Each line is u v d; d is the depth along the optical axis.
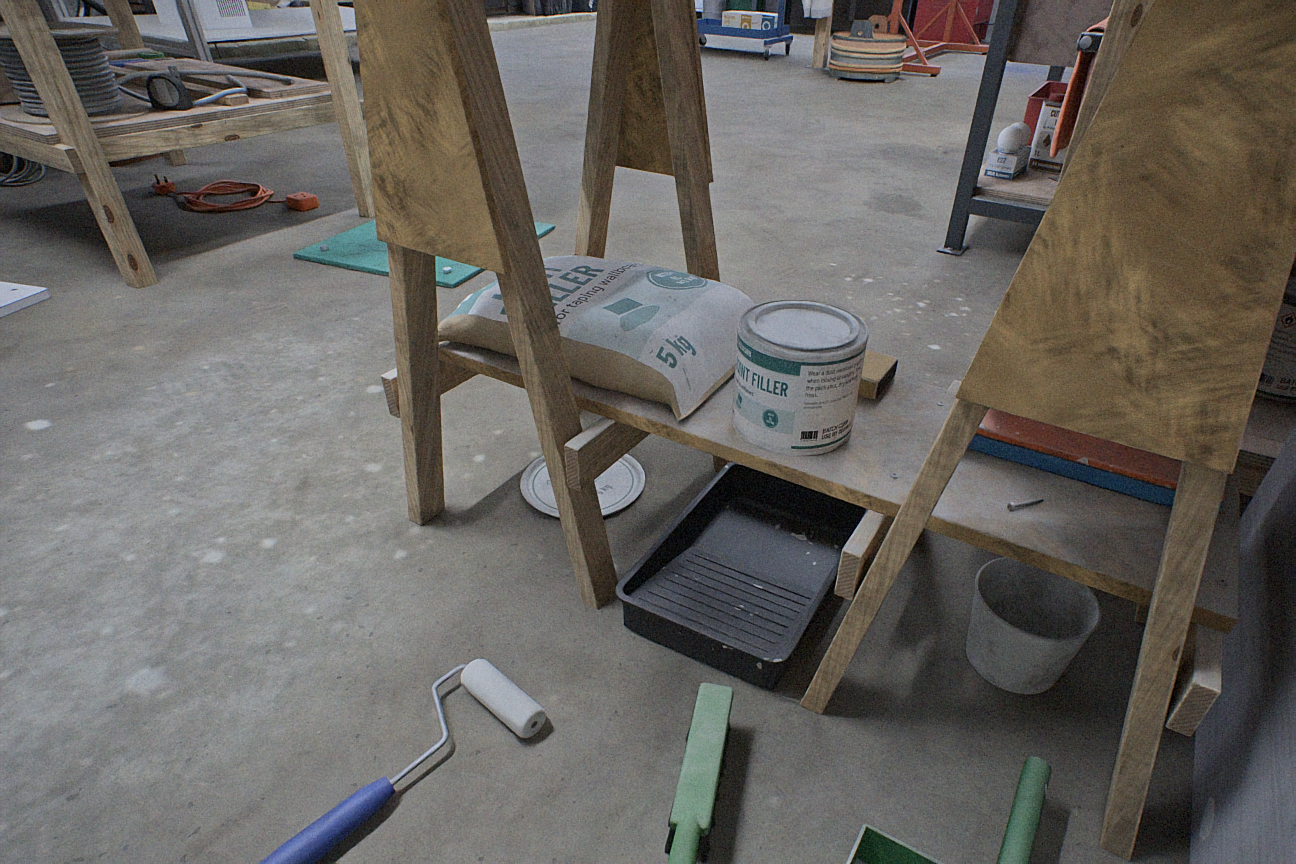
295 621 0.879
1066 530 0.666
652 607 0.831
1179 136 0.396
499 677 0.781
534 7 6.419
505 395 1.311
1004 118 3.442
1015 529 0.665
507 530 1.021
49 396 1.267
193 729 0.760
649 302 0.852
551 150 2.734
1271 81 0.368
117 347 1.416
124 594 0.907
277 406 1.262
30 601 0.895
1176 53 0.380
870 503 0.706
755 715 0.792
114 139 1.554
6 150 1.572
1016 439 0.737
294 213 2.081
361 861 0.658
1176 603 0.534
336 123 2.998
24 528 0.999
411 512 1.019
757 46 5.339
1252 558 0.799
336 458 1.146
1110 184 0.421
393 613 0.894
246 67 3.992
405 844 0.671
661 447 1.193
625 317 0.822
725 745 0.744
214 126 1.703
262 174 2.382
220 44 4.134
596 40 0.894
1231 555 0.645
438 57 0.610
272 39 4.389
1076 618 0.829
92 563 0.948
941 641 0.882
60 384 1.300
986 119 1.778
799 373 0.695
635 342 0.796
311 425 1.218
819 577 0.958
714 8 6.201
